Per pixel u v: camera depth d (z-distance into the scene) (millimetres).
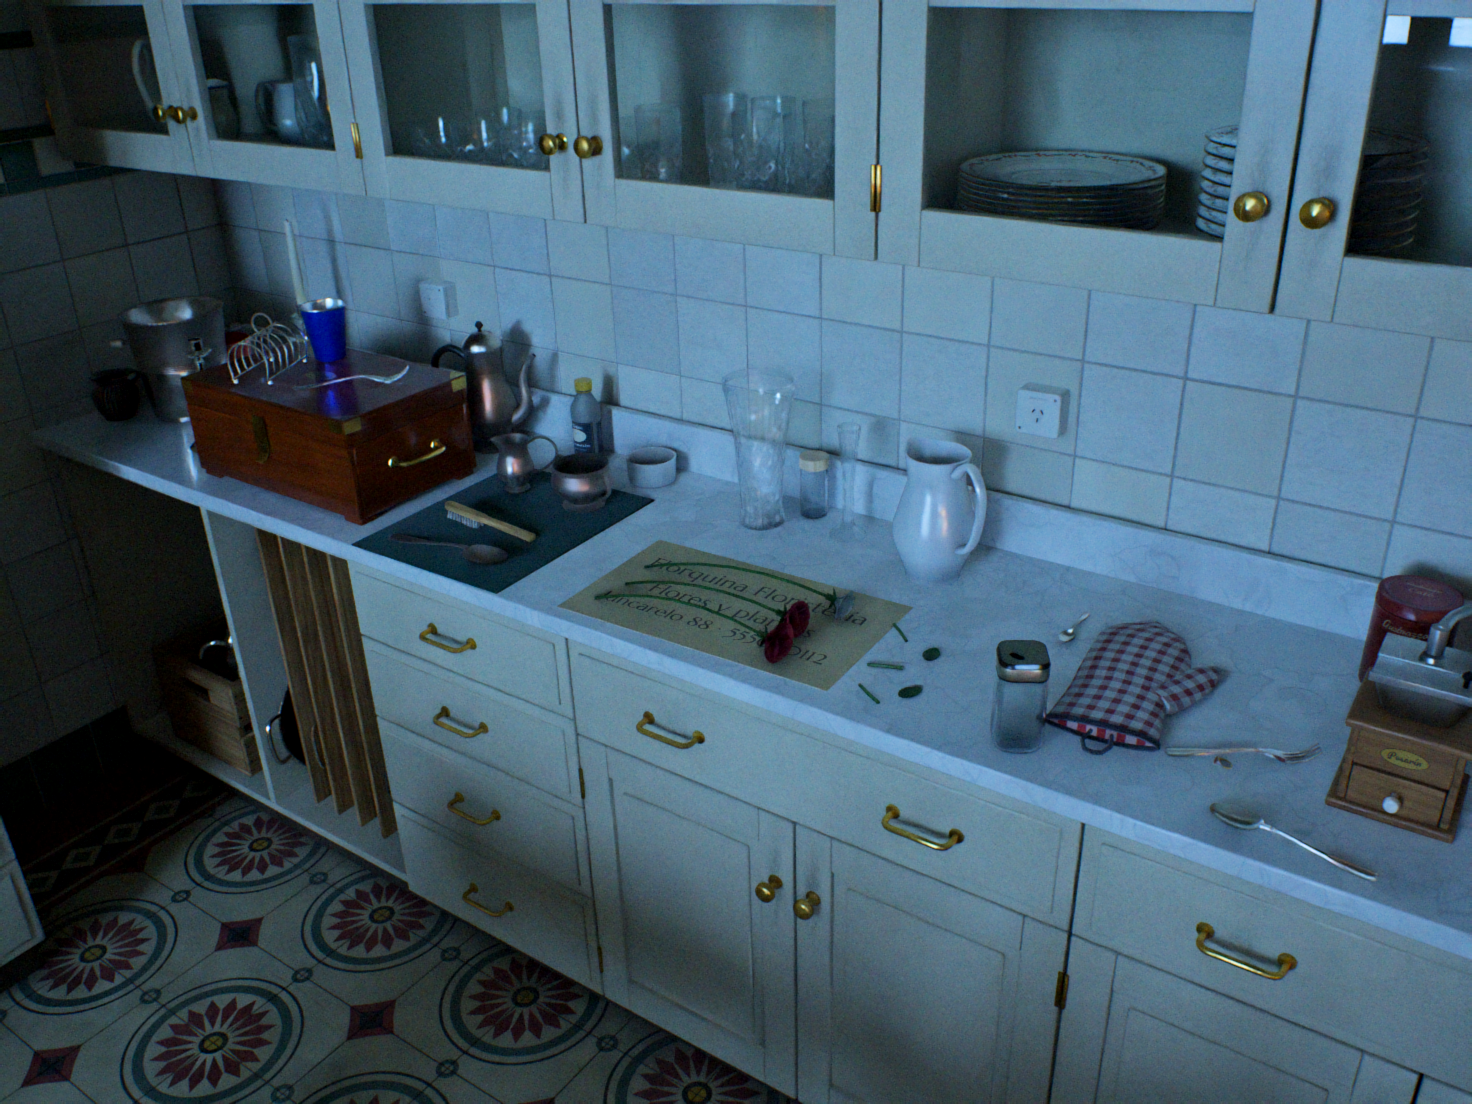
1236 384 1718
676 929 1992
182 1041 2256
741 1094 2128
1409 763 1337
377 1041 2249
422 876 2384
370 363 2327
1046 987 1582
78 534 2743
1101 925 1488
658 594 1894
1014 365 1899
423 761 2221
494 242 2427
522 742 2024
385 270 2641
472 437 2306
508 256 2419
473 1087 2154
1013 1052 1661
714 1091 2136
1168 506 1845
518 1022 2283
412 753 2232
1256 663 1677
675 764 1831
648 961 2072
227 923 2530
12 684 2751
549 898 2157
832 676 1675
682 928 1982
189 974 2405
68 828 2814
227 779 2779
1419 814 1350
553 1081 2162
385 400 2138
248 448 2244
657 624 1813
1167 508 1848
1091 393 1845
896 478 2063
